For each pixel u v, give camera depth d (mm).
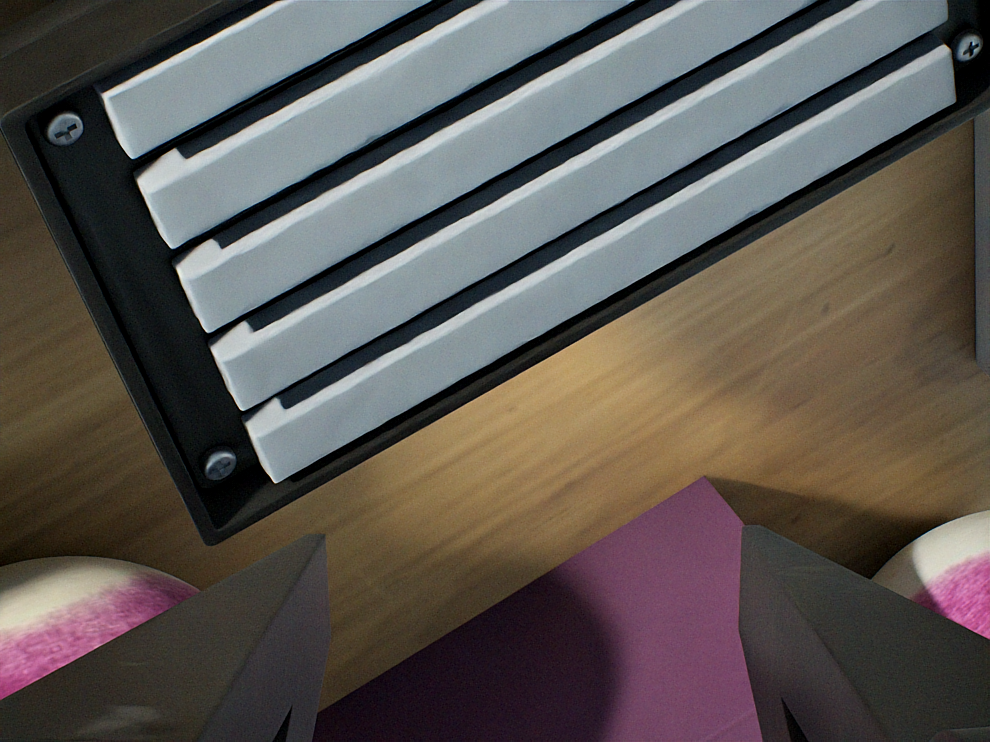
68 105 329
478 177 364
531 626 527
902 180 509
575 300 391
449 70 349
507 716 515
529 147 366
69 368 431
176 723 174
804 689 195
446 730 516
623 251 389
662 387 514
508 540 521
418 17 349
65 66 322
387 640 522
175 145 342
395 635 522
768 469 549
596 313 396
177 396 371
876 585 201
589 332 397
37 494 447
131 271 352
